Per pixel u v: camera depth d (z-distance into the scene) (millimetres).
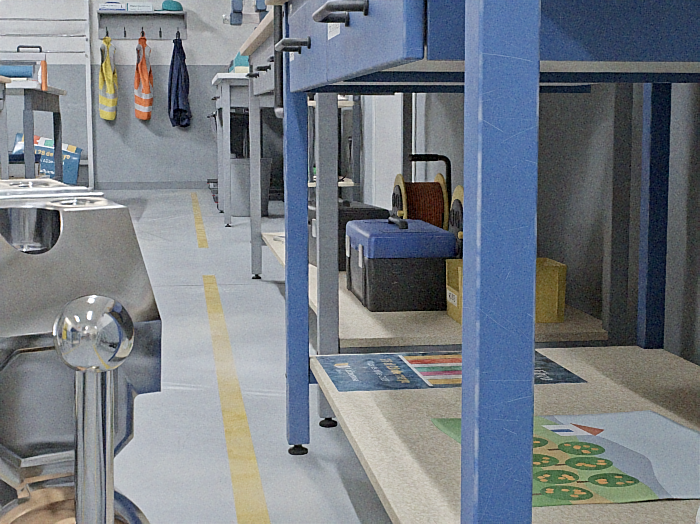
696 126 2190
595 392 1879
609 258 2412
